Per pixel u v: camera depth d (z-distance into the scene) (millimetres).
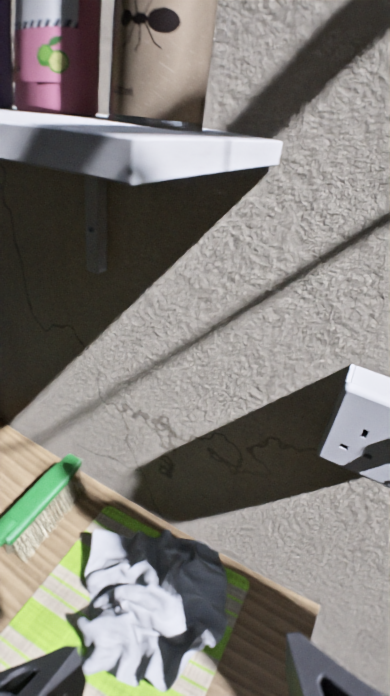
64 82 244
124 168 143
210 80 296
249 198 324
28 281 512
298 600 497
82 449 629
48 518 533
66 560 504
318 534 455
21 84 256
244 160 235
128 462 580
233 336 392
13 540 465
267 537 502
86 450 624
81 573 492
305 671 92
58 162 157
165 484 559
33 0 222
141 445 546
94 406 560
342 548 446
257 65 275
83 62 244
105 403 544
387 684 530
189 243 370
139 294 428
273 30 259
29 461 638
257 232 334
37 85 249
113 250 419
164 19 191
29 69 246
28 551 503
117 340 477
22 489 590
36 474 619
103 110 352
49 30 228
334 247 308
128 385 504
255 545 521
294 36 255
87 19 231
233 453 464
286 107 280
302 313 346
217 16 271
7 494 578
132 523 568
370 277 305
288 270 335
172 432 502
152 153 149
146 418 515
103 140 142
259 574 525
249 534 517
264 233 331
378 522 404
